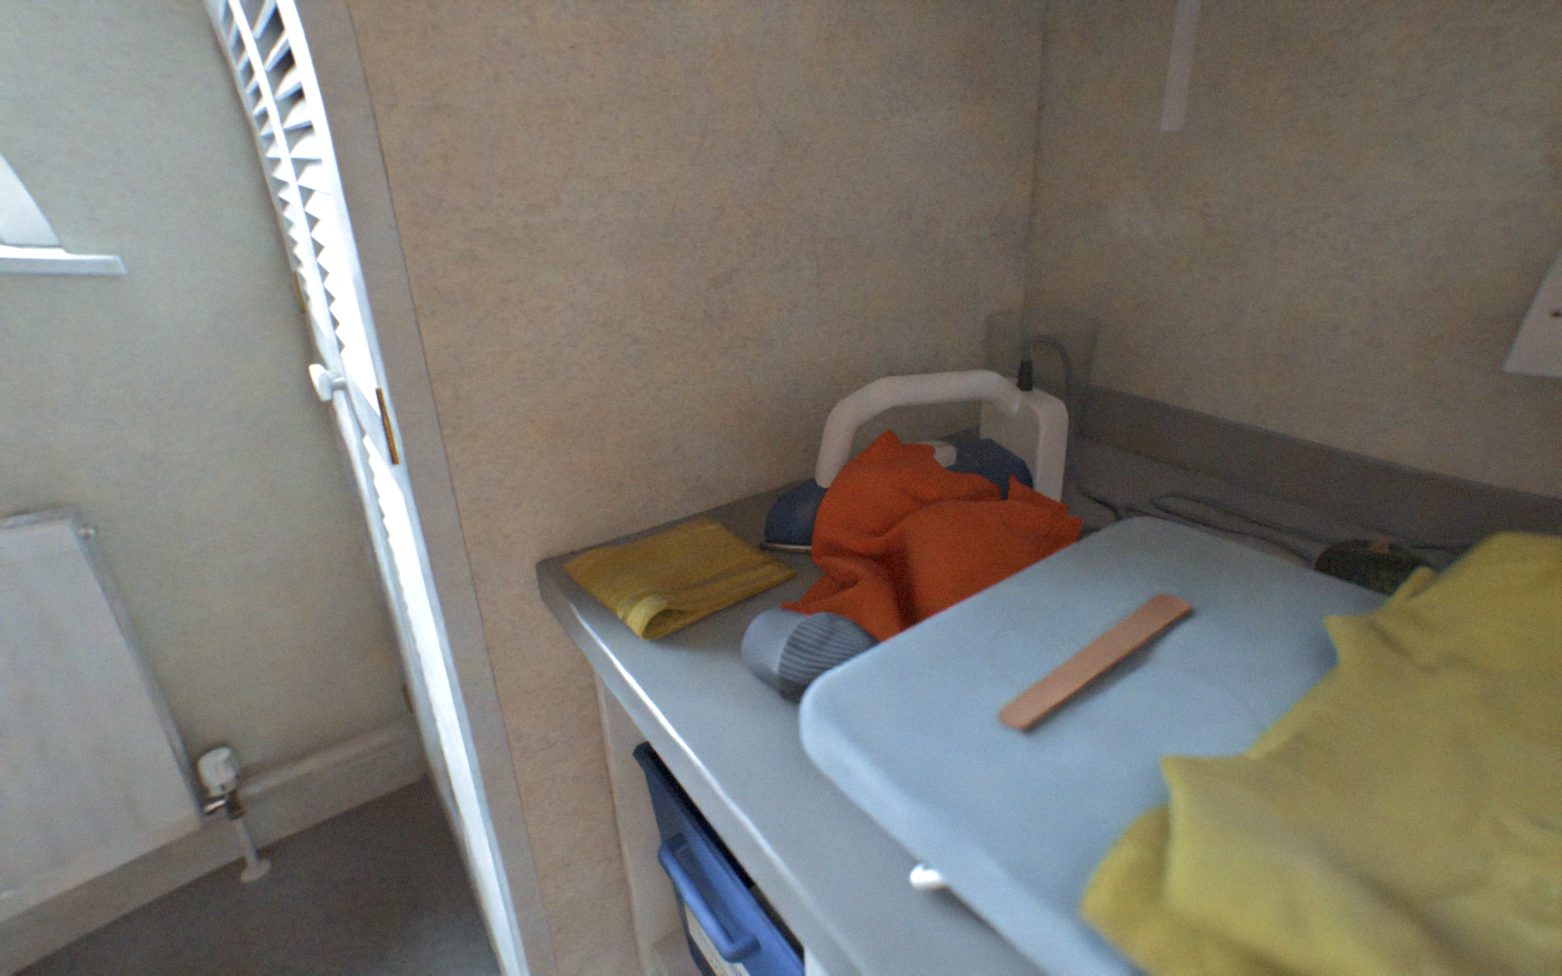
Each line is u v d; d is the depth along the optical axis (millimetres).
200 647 1388
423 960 1311
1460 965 214
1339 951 207
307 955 1337
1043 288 945
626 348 688
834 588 631
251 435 1336
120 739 1292
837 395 840
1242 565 469
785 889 398
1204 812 269
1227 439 790
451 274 591
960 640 410
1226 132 734
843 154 756
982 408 771
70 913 1416
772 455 814
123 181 1166
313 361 1356
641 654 566
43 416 1196
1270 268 732
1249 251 743
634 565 664
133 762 1312
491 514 663
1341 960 205
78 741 1267
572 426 681
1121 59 799
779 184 726
